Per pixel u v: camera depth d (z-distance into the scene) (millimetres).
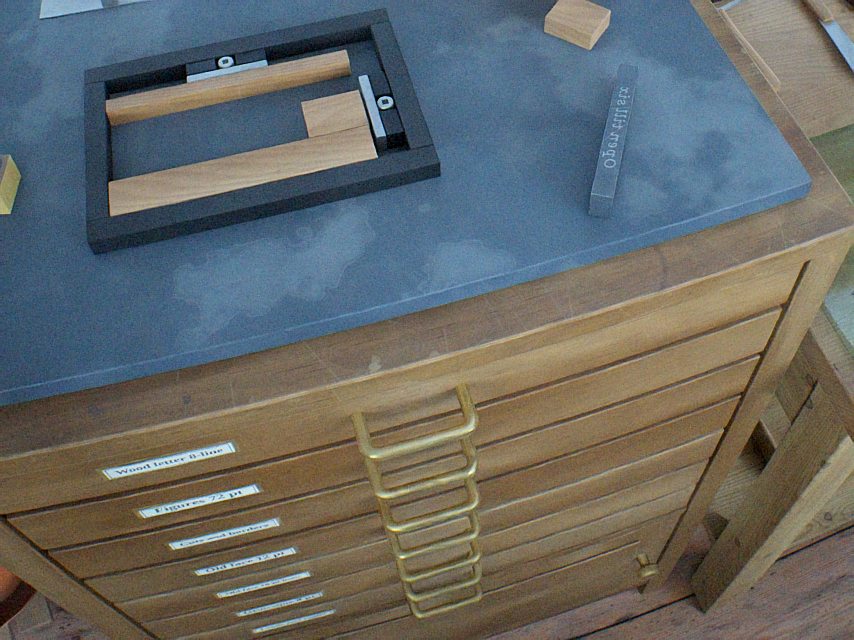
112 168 619
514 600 1040
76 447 490
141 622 749
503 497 769
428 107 673
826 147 935
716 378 738
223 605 769
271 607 800
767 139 657
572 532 916
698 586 1260
